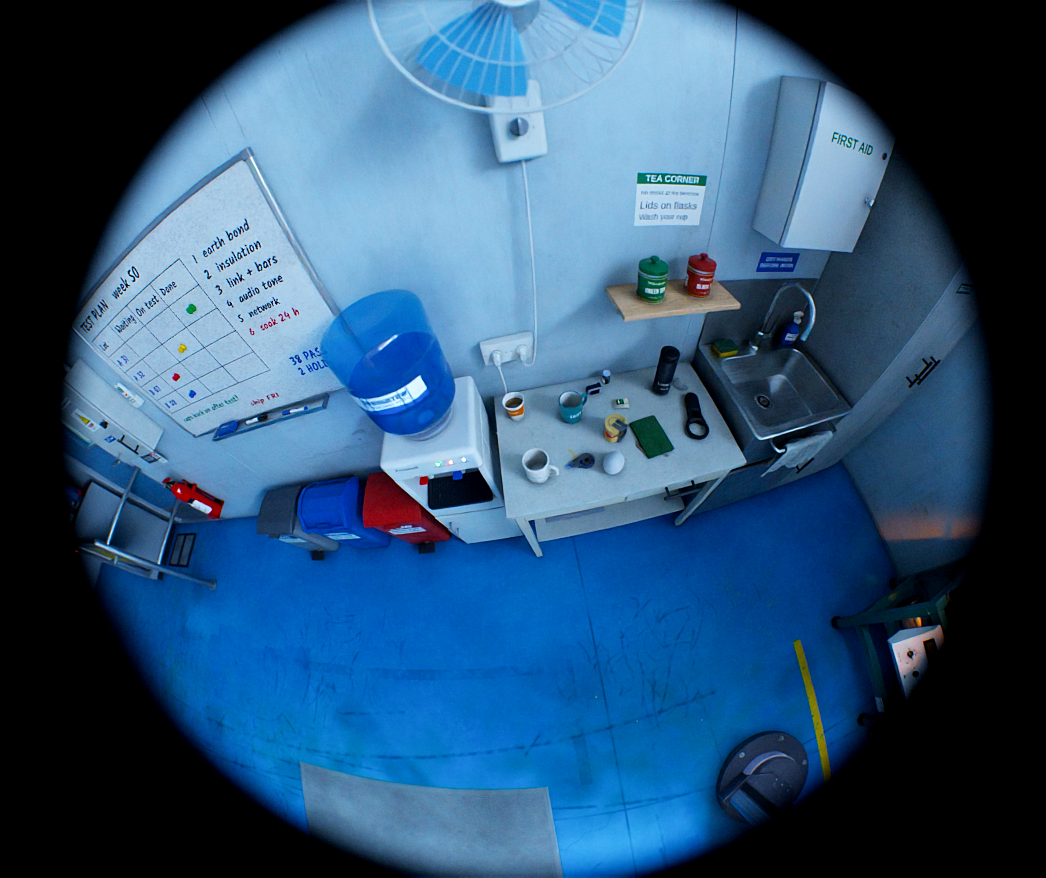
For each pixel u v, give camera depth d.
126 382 0.721
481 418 1.054
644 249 0.790
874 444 1.236
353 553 1.662
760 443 0.922
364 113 0.418
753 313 1.004
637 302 0.817
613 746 0.947
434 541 1.636
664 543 1.488
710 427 0.999
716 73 0.384
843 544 1.235
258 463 1.348
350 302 0.791
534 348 0.998
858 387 0.810
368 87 0.375
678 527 1.523
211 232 0.488
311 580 1.571
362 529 1.417
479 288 0.840
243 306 0.683
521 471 1.008
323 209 0.564
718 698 0.984
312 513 1.289
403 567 1.589
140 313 0.550
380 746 1.000
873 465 1.252
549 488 0.961
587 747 0.961
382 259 0.712
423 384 0.702
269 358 0.855
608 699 1.087
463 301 0.866
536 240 0.744
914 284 0.487
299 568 1.621
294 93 0.334
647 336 1.070
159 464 1.194
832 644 0.960
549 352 1.079
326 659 1.281
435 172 0.562
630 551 1.496
